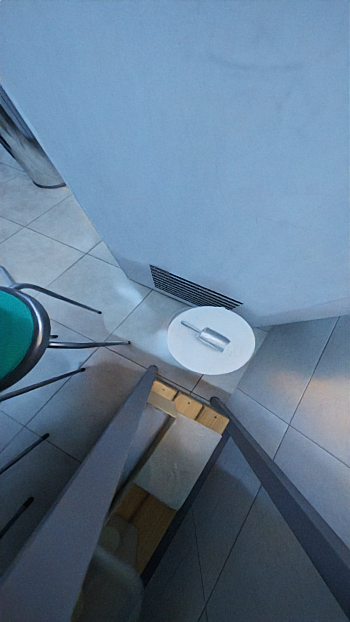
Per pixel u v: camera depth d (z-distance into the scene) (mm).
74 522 94
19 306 263
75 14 111
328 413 300
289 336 556
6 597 64
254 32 90
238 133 130
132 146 178
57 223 899
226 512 335
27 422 582
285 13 82
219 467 429
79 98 157
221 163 155
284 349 532
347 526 200
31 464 541
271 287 307
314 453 278
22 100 185
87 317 716
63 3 109
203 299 546
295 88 100
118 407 600
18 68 157
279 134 121
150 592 356
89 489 114
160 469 390
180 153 163
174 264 401
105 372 640
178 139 152
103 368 645
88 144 199
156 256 404
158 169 189
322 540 174
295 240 195
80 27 116
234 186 169
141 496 378
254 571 242
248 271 293
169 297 752
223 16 89
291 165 134
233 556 276
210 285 420
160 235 311
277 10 82
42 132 213
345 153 115
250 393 526
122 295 754
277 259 236
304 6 78
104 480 125
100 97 149
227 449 448
